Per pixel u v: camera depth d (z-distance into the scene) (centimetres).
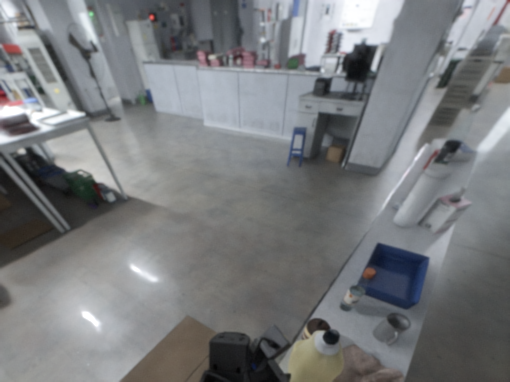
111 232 272.2
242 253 238.6
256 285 210.2
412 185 124.3
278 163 372.4
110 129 525.9
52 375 164.9
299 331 71.2
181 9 651.4
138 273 226.7
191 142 450.2
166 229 271.2
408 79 249.7
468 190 296.3
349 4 705.5
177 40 682.0
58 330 188.8
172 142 454.9
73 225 285.0
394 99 266.7
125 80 628.6
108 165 277.1
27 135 210.1
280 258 231.4
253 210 288.7
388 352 66.0
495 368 154.6
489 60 386.2
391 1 660.2
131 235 266.7
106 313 197.6
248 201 302.7
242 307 195.3
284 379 32.6
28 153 382.6
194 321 94.5
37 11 459.6
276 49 715.3
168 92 545.5
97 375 163.5
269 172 353.4
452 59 588.8
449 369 155.5
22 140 209.4
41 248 258.6
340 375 62.2
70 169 393.4
